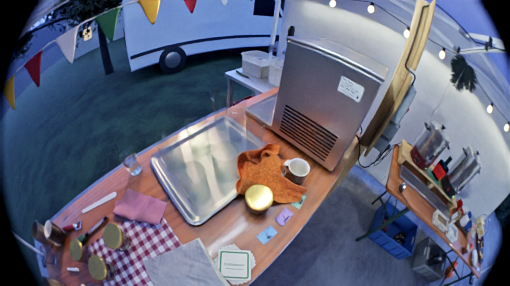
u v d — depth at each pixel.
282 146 0.752
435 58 0.708
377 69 0.417
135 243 0.373
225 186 0.582
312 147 0.667
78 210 0.359
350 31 1.193
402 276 0.922
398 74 0.543
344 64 0.420
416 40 0.392
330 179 0.651
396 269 1.004
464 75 0.469
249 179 0.526
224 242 0.445
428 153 0.777
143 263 0.336
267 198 0.492
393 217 0.917
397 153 1.104
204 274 0.362
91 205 0.398
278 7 1.471
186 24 2.765
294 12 1.449
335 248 1.256
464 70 0.446
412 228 1.207
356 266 1.110
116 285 0.244
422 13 0.293
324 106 0.542
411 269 0.949
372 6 0.839
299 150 0.747
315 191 0.606
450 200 0.669
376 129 0.756
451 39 0.469
